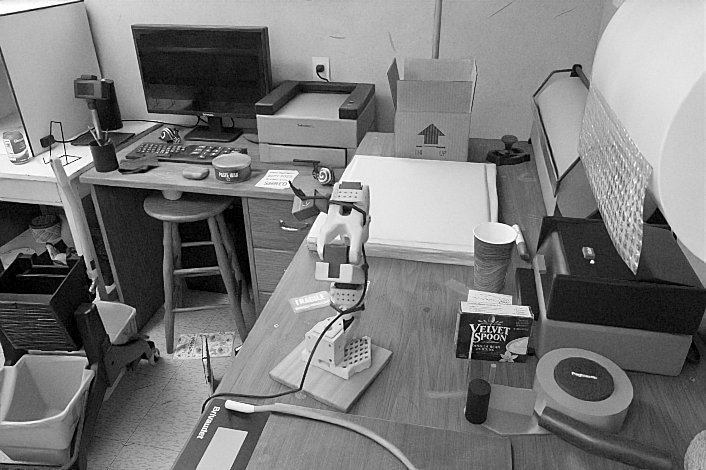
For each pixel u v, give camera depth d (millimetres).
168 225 2025
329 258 730
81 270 1687
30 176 1927
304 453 645
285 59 2230
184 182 1877
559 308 803
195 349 2238
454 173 1452
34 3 2185
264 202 1850
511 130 2177
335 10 2098
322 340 794
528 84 2081
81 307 1658
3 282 1634
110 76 2431
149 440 1847
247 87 2141
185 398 2012
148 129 2369
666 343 794
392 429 675
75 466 1607
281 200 1832
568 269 813
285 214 1855
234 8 2174
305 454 644
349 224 768
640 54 497
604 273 794
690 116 389
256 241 1934
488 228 1034
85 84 2103
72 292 1642
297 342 910
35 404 1790
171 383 2080
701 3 447
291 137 1958
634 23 551
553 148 1262
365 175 1447
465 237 1150
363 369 834
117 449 1817
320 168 1974
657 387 813
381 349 877
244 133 2327
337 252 730
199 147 2108
